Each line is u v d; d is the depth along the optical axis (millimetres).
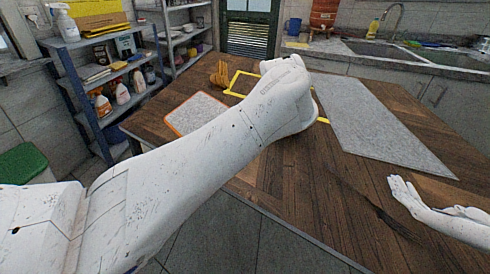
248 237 795
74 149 1091
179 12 2001
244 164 197
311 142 542
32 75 861
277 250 754
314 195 403
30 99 865
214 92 812
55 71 945
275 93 227
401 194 320
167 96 784
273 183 428
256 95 243
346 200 393
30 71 853
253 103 232
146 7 1318
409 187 343
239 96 780
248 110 225
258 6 1925
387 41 1309
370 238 332
